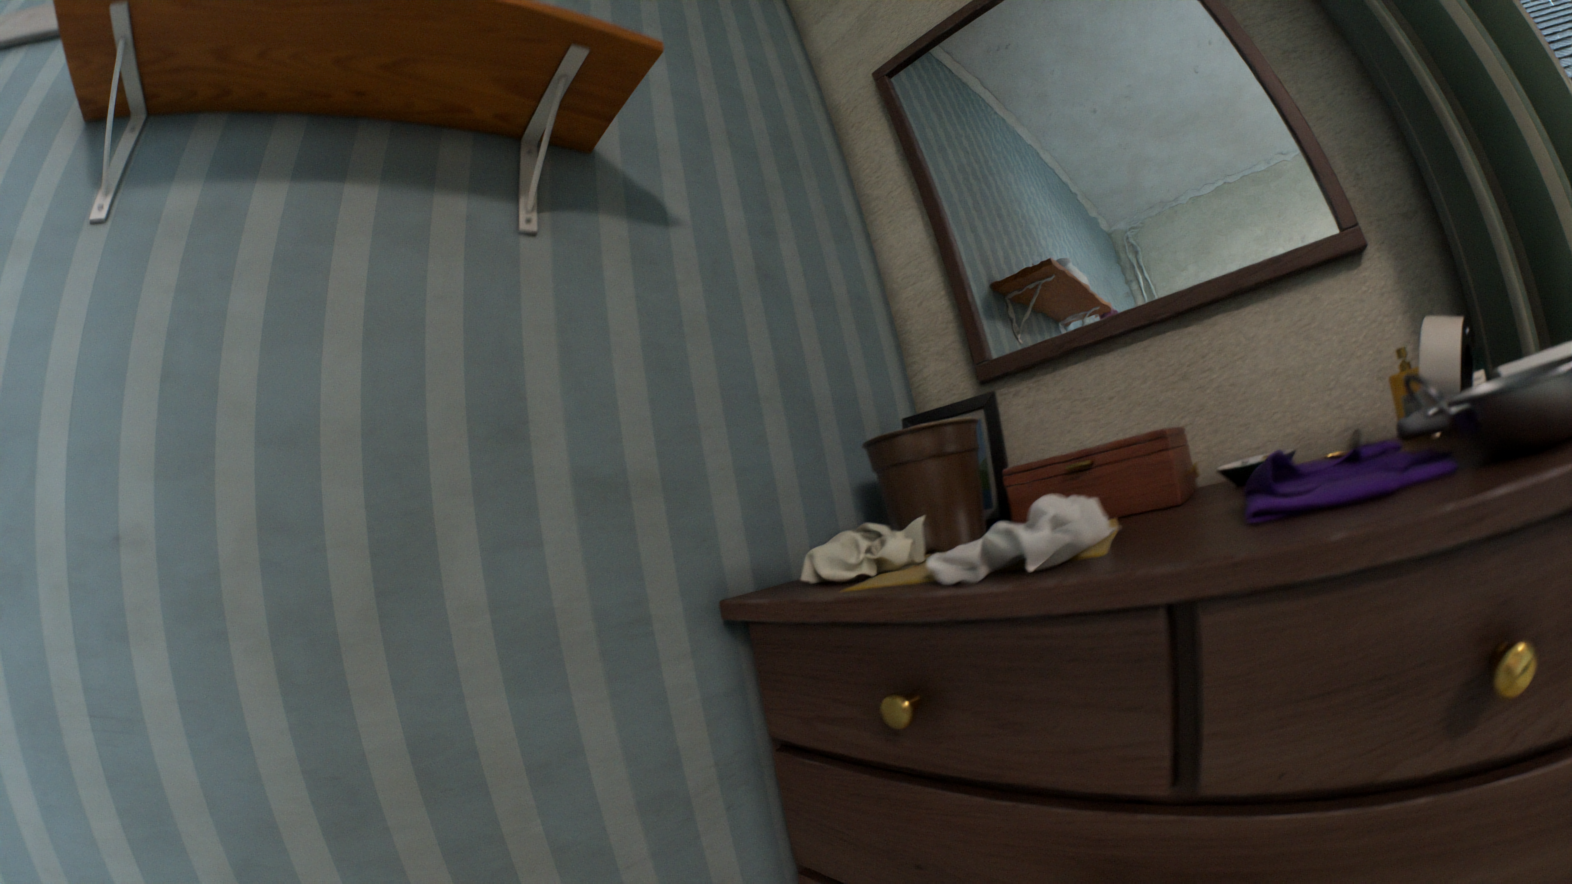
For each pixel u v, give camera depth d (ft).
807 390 2.617
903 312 3.222
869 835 1.457
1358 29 0.744
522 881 1.286
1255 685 0.685
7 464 0.505
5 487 0.492
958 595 1.198
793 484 2.416
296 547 1.164
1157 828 0.795
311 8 0.909
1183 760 0.816
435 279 1.591
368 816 1.075
